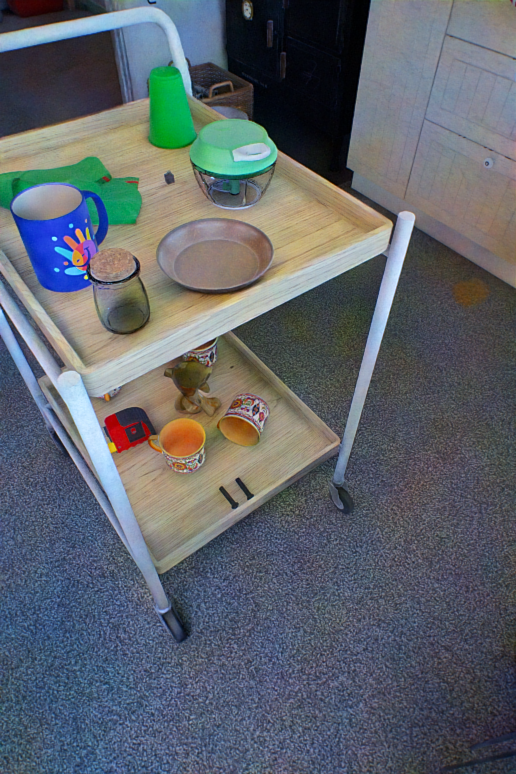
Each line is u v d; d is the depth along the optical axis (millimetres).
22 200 597
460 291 1812
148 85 2400
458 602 1137
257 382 1222
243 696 1017
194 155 709
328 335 1664
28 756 952
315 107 2192
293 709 1004
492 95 1526
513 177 1589
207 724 987
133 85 2389
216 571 1174
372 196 2169
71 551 1199
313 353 1612
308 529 1241
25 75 2997
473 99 1577
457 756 960
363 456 1374
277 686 1029
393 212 2116
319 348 1626
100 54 3226
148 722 988
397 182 1960
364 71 1849
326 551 1207
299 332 1671
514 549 1216
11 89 2868
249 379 1227
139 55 2334
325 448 1071
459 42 1532
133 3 2188
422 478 1334
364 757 957
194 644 1076
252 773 940
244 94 2342
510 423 1449
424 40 1616
